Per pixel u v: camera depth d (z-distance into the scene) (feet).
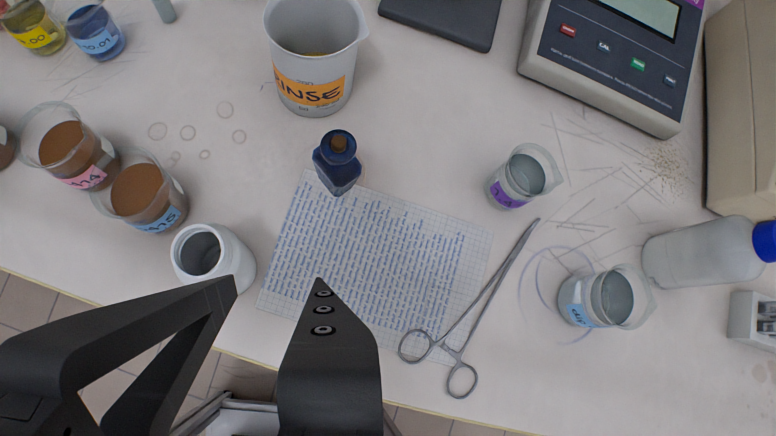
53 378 0.223
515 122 1.265
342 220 1.103
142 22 1.130
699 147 1.402
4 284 3.411
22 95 1.020
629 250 1.243
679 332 1.216
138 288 0.977
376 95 1.202
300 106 1.088
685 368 1.193
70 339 0.250
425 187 1.165
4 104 1.005
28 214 0.960
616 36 1.215
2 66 1.026
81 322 0.281
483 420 1.055
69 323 0.276
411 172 1.167
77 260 0.962
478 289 1.126
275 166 1.106
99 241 0.982
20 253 0.937
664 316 1.218
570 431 1.087
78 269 0.958
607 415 1.115
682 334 1.217
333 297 0.384
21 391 0.226
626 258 1.235
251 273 0.969
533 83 1.314
